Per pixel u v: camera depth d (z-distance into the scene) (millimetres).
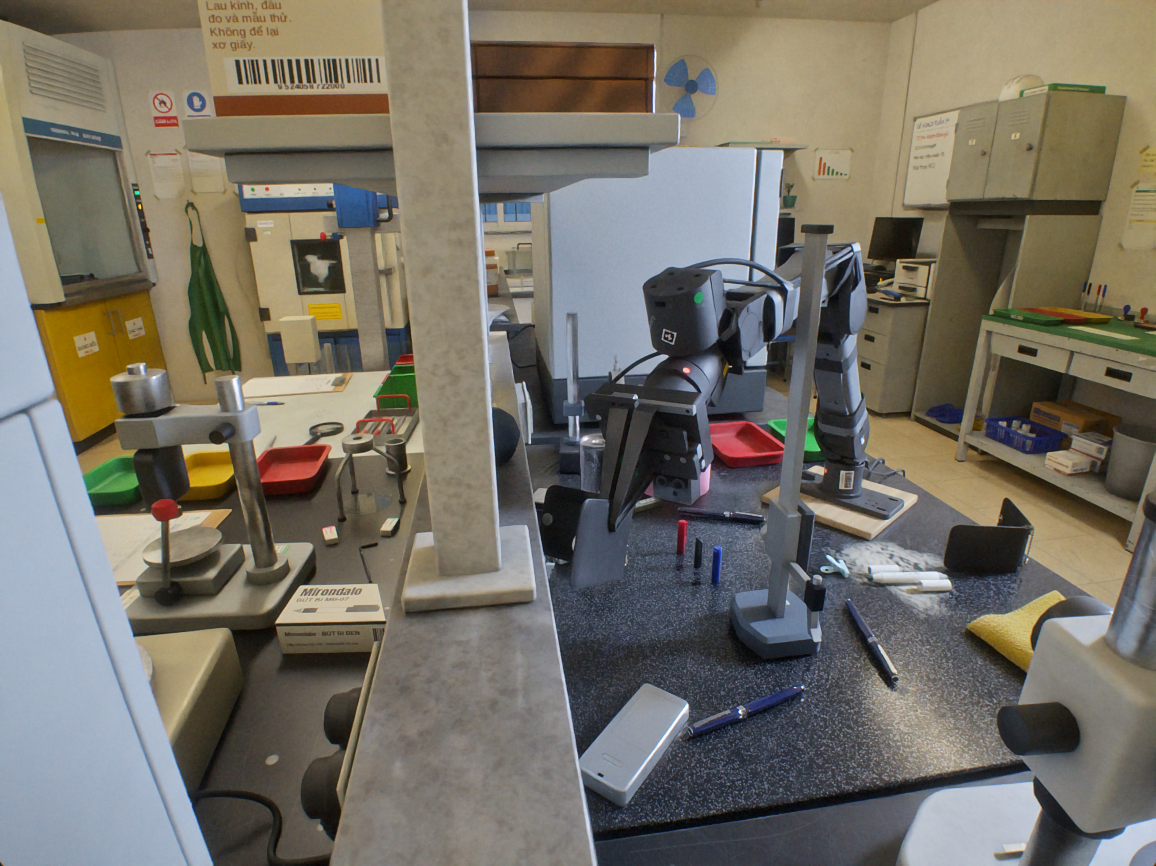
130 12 3426
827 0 3881
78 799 147
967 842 426
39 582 142
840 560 840
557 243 1244
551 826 228
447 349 328
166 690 528
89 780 152
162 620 706
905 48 4228
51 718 141
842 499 988
